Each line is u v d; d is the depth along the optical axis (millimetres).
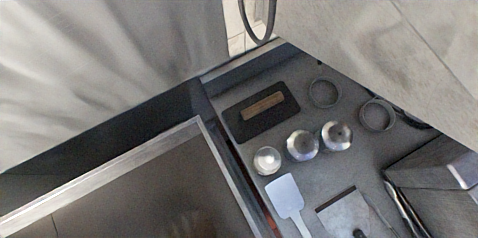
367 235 544
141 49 369
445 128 202
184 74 498
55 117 409
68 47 300
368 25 225
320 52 323
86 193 552
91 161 654
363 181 574
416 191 481
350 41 258
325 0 263
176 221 537
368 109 620
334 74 646
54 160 543
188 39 404
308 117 616
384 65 230
